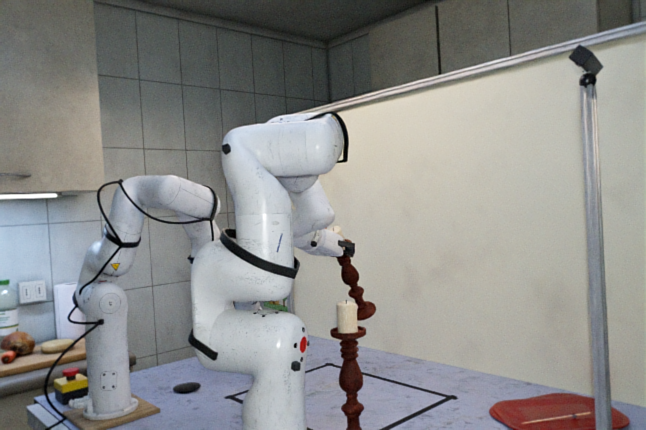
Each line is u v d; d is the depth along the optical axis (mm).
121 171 2292
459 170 1482
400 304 1666
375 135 1704
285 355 752
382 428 1136
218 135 2612
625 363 1193
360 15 2687
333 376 1502
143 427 1216
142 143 2356
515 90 1349
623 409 1163
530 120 1324
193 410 1304
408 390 1356
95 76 1913
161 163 2413
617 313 1200
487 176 1420
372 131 1712
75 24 1872
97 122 1914
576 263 1261
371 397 1322
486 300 1442
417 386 1382
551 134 1287
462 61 2073
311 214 1142
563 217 1277
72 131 1857
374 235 1731
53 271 2104
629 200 1169
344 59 3001
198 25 2554
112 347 1267
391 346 1703
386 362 1605
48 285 2091
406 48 2271
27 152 1762
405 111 1610
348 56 2977
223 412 1279
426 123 1555
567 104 1256
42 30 1801
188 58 2515
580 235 1250
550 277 1309
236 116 2683
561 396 1233
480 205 1440
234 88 2679
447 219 1520
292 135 808
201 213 1391
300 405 781
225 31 2652
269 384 753
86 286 1300
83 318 2043
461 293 1499
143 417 1273
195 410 1303
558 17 1791
